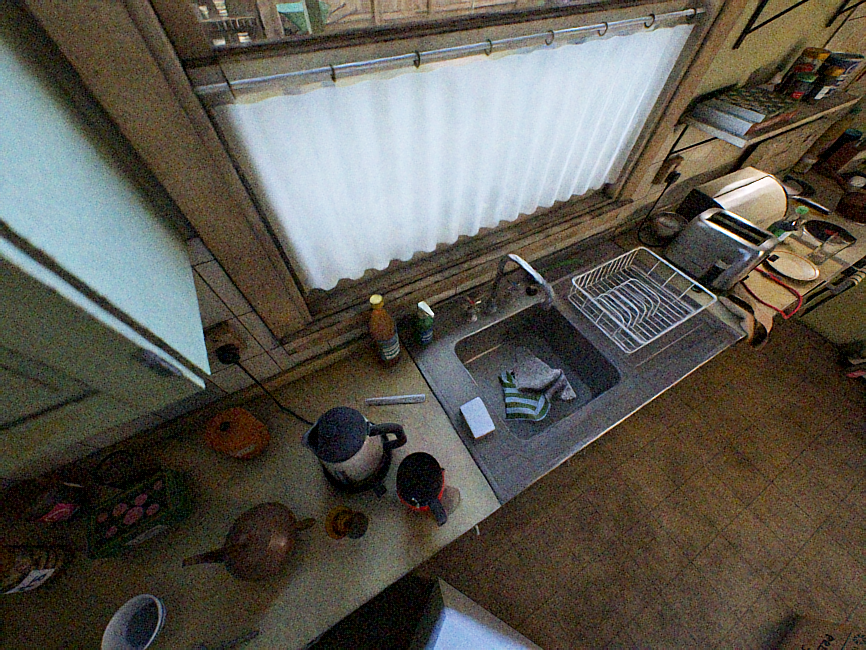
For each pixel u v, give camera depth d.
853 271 1.288
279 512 0.659
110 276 0.270
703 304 1.128
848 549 1.451
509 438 0.845
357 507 0.746
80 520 0.726
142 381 0.306
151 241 0.381
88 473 0.784
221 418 0.749
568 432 0.856
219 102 0.453
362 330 0.946
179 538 0.707
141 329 0.287
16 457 0.299
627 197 1.143
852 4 0.991
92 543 0.646
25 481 0.660
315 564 0.682
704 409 1.838
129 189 0.388
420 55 0.513
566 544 1.450
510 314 1.094
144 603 0.623
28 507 0.632
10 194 0.206
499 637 0.805
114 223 0.316
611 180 1.069
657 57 0.769
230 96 0.454
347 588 0.659
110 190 0.339
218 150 0.454
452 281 0.936
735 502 1.558
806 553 1.440
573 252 1.254
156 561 0.683
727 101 0.890
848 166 1.586
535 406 1.067
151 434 0.797
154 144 0.404
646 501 1.556
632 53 0.734
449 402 0.903
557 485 1.593
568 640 1.264
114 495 0.756
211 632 0.619
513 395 1.074
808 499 1.569
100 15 0.315
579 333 1.060
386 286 0.863
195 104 0.407
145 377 0.305
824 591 1.363
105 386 0.290
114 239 0.303
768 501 1.562
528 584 1.364
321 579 0.668
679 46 0.780
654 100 0.899
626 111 0.934
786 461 1.674
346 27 6.086
